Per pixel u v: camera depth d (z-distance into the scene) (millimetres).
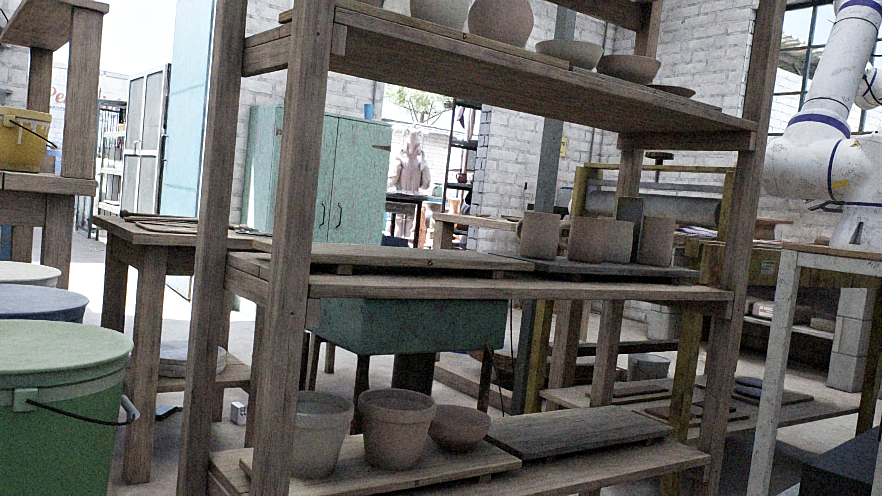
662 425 1798
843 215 1788
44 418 825
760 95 1660
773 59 1660
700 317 1988
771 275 2157
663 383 2792
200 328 1317
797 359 4897
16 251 2339
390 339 2270
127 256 2028
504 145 5758
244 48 1305
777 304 1757
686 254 1969
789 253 1740
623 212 1795
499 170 5759
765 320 4529
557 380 2699
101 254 6645
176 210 5021
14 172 1663
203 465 1353
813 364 4808
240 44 1296
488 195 5726
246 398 2753
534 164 5972
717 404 1715
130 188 6218
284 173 1020
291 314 1031
